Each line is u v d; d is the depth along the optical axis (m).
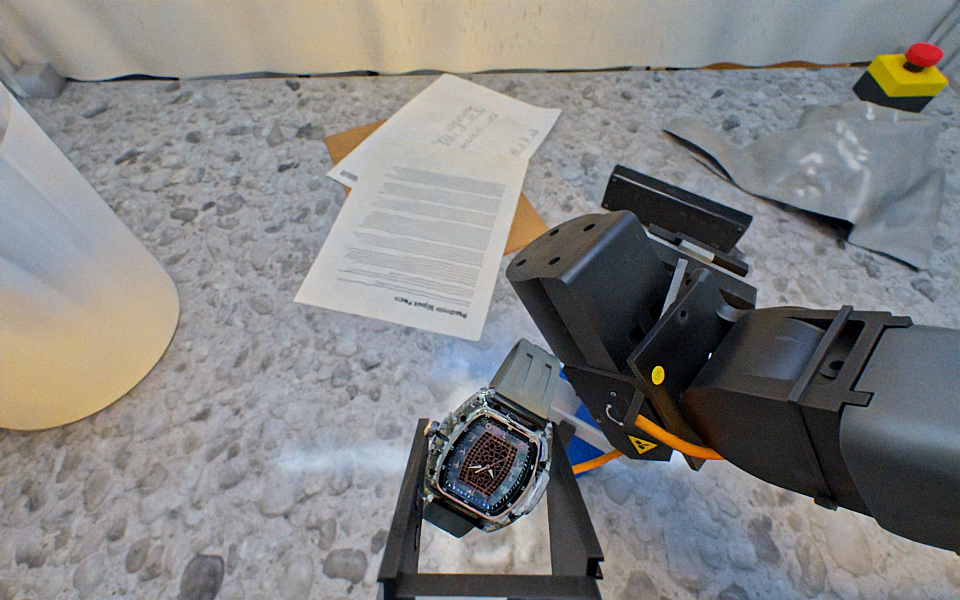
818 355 0.157
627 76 0.705
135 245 0.427
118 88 0.701
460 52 0.682
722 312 0.220
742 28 0.676
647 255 0.216
